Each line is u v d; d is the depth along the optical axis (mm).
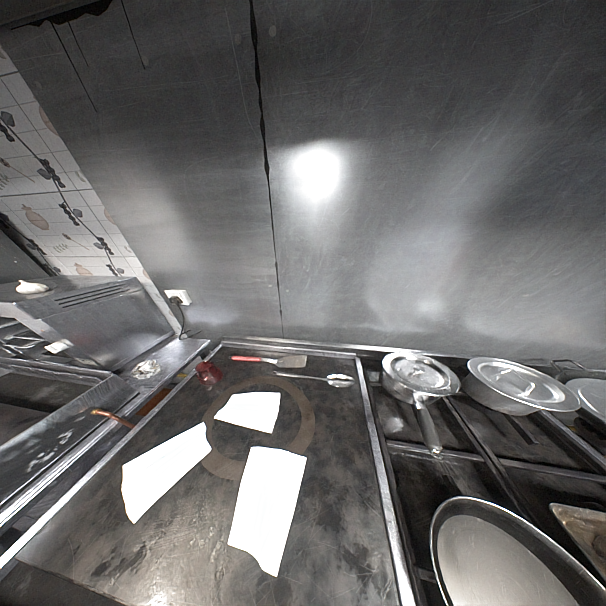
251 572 270
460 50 298
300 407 528
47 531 312
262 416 502
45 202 617
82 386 606
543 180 381
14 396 572
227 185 488
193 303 827
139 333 741
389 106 350
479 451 410
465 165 385
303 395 567
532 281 517
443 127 356
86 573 272
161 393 1251
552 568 252
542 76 301
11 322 643
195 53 348
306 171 438
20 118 468
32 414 441
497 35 284
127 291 678
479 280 540
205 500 345
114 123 441
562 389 436
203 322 909
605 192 377
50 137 485
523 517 315
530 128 339
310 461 401
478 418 515
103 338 619
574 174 368
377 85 336
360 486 360
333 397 558
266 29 317
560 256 466
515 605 230
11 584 275
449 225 461
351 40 310
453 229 466
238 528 310
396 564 274
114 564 279
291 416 502
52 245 742
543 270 494
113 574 271
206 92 380
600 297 515
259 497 343
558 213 411
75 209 615
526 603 231
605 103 308
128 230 631
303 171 439
